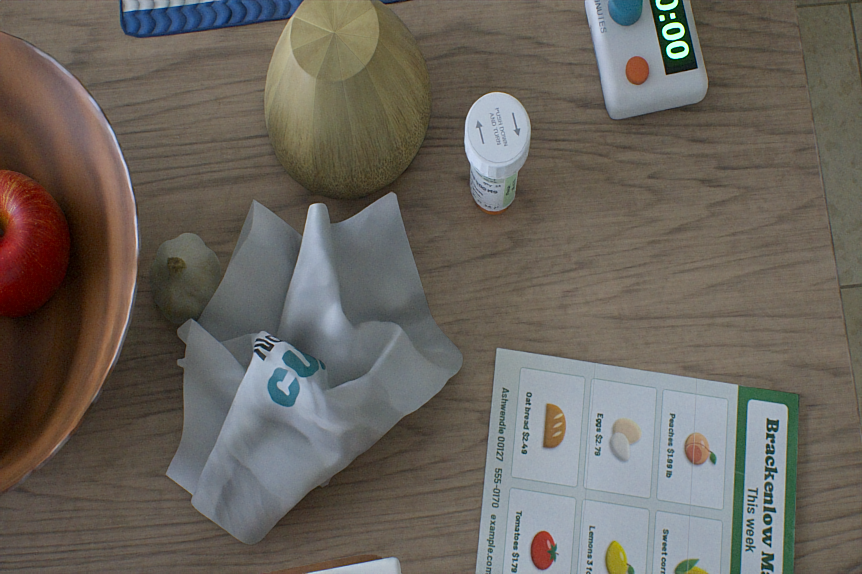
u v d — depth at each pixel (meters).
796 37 1.248
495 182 1.152
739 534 1.122
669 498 1.129
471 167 1.164
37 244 1.110
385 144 1.154
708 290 1.182
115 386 1.153
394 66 1.143
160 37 1.241
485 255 1.188
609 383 1.155
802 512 1.130
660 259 1.189
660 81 1.205
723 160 1.214
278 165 1.208
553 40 1.244
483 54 1.240
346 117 1.134
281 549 1.117
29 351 1.154
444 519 1.126
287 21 1.246
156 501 1.127
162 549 1.116
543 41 1.244
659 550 1.118
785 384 1.160
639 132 1.221
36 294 1.127
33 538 1.118
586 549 1.117
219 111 1.222
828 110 2.078
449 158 1.212
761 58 1.242
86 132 1.138
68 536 1.118
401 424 1.147
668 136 1.220
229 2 1.249
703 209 1.202
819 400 1.156
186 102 1.224
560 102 1.228
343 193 1.171
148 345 1.163
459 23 1.248
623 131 1.221
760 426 1.146
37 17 1.245
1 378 1.147
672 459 1.138
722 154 1.216
